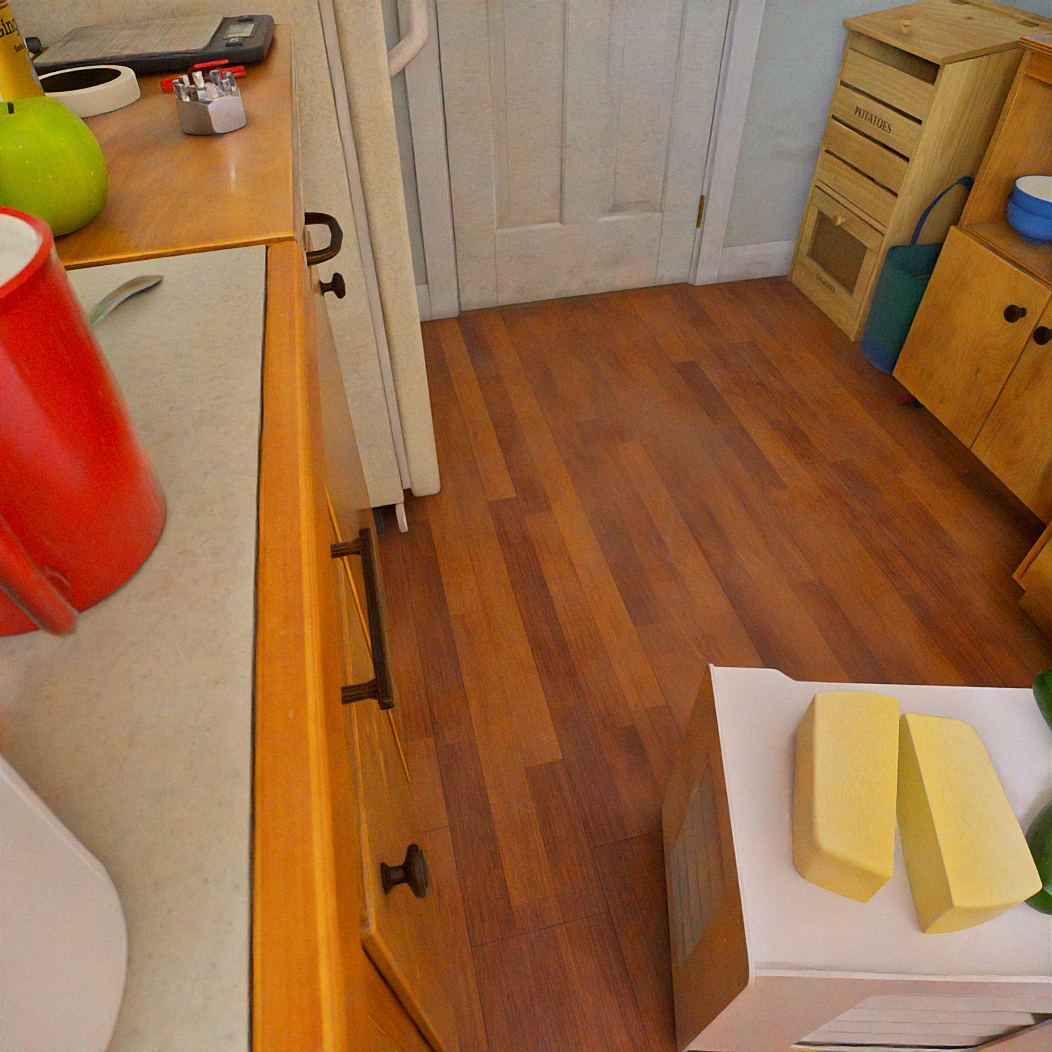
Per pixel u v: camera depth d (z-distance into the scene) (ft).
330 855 0.545
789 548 4.764
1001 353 4.623
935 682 4.032
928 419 5.717
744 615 4.386
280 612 0.700
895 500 5.070
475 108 5.695
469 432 5.663
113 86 1.869
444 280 6.613
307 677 0.649
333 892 0.527
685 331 6.673
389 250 3.448
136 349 1.041
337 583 1.545
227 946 0.495
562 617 4.395
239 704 0.630
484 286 6.805
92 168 1.283
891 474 5.263
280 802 0.567
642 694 4.015
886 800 2.032
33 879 0.385
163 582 0.729
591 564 4.690
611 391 6.021
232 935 0.500
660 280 7.203
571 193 6.370
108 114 1.877
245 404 0.941
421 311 6.783
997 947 1.953
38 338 0.556
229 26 2.378
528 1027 2.918
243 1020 0.463
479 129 5.814
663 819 3.473
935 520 4.927
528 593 4.529
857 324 6.418
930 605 4.415
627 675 4.102
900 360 5.576
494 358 6.391
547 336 6.637
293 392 0.957
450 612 4.433
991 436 4.830
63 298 0.588
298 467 0.850
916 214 5.730
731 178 6.556
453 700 4.004
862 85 5.763
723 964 2.179
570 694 4.022
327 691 0.673
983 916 1.898
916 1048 2.686
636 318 6.845
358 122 3.028
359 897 1.059
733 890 2.106
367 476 4.391
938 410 5.274
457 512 5.041
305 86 2.883
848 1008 2.138
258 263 1.227
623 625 4.347
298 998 0.472
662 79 5.870
